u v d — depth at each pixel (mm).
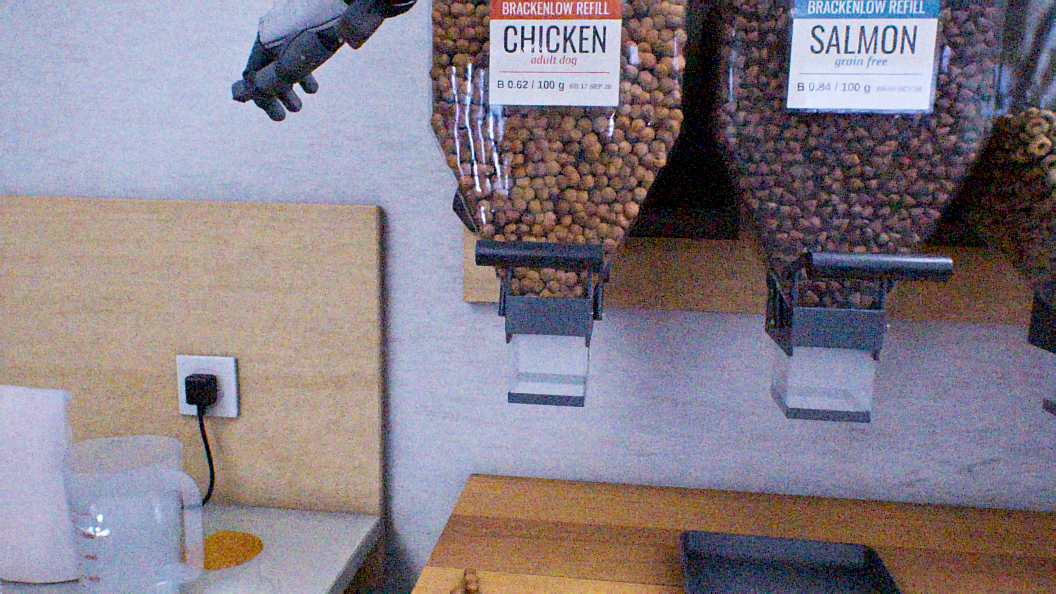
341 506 1028
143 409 1039
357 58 949
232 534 917
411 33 936
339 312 983
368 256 966
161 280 1004
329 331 989
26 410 809
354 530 977
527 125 612
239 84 569
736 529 873
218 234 984
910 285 896
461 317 989
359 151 968
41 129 1013
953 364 927
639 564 789
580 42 592
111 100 995
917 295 897
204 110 983
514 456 1012
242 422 1025
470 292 959
